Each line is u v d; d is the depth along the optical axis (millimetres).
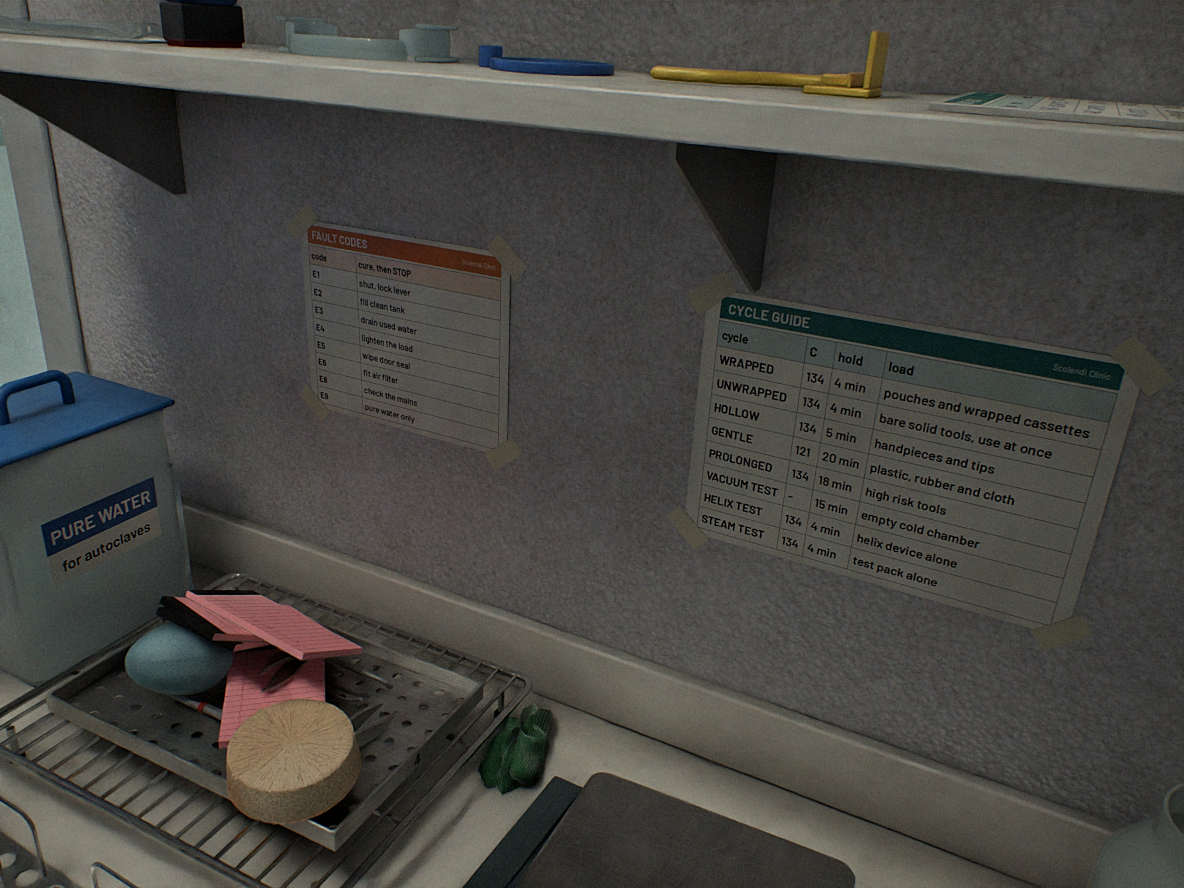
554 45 653
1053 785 665
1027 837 669
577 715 825
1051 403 580
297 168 794
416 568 887
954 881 681
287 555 943
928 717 692
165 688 733
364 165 761
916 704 693
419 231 758
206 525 988
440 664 881
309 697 743
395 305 791
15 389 798
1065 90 524
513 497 804
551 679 832
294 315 852
